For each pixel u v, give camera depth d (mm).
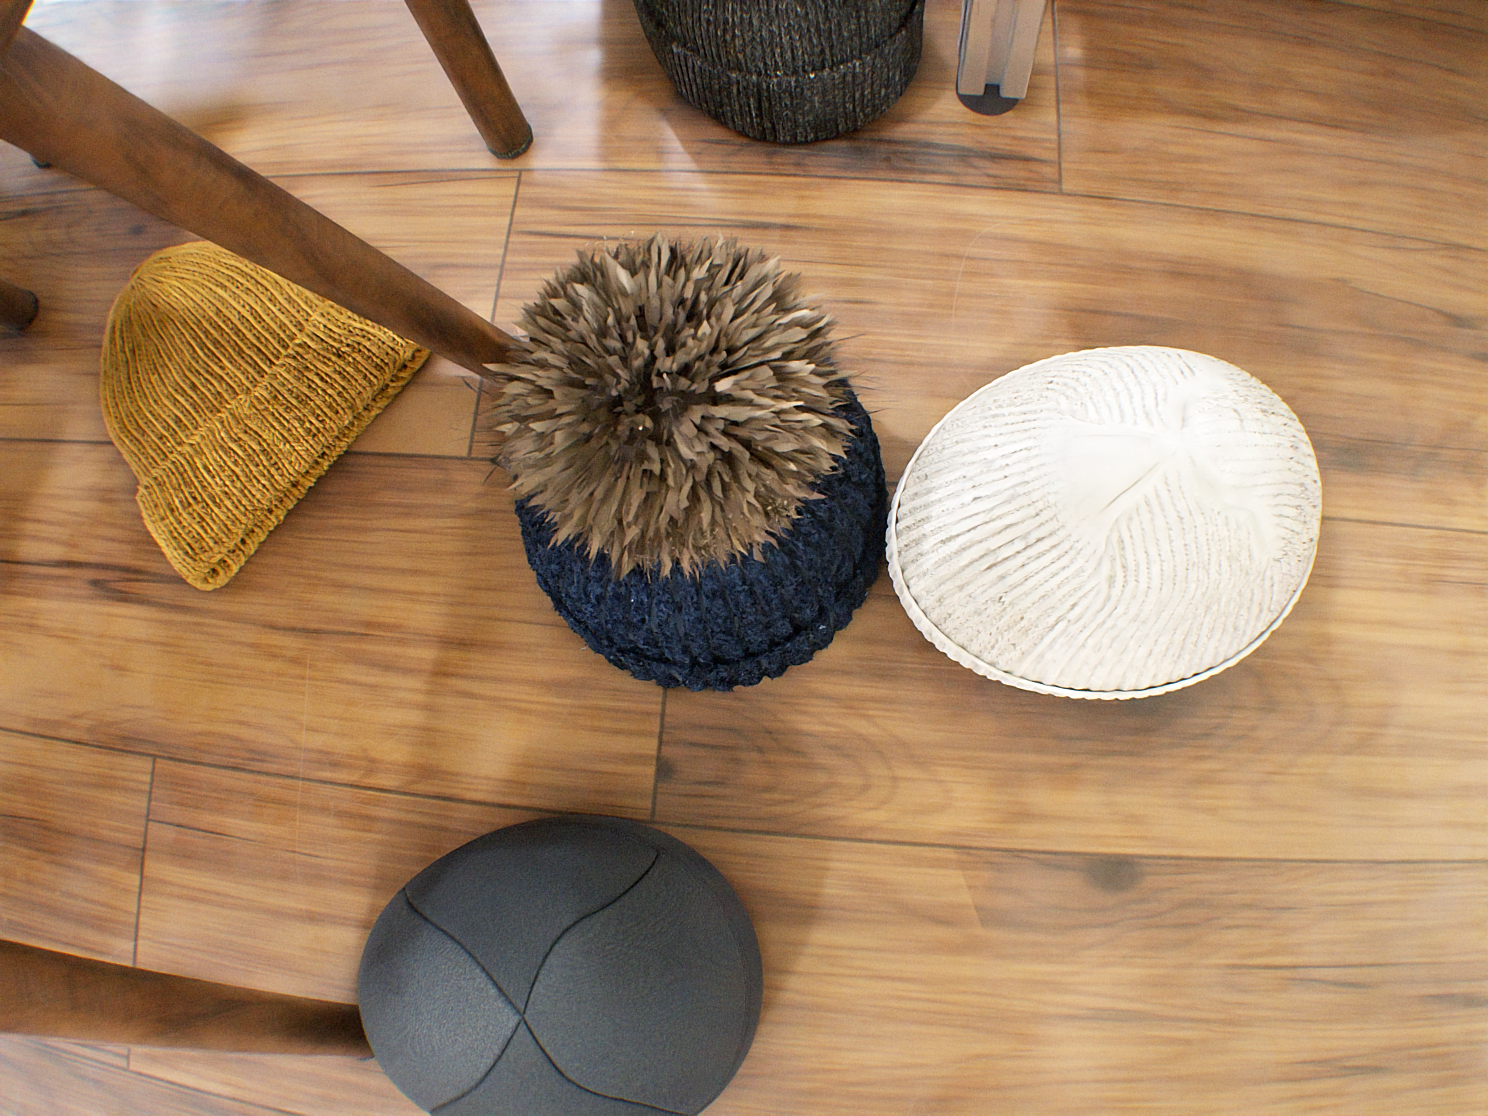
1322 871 565
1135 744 589
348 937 590
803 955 575
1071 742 591
